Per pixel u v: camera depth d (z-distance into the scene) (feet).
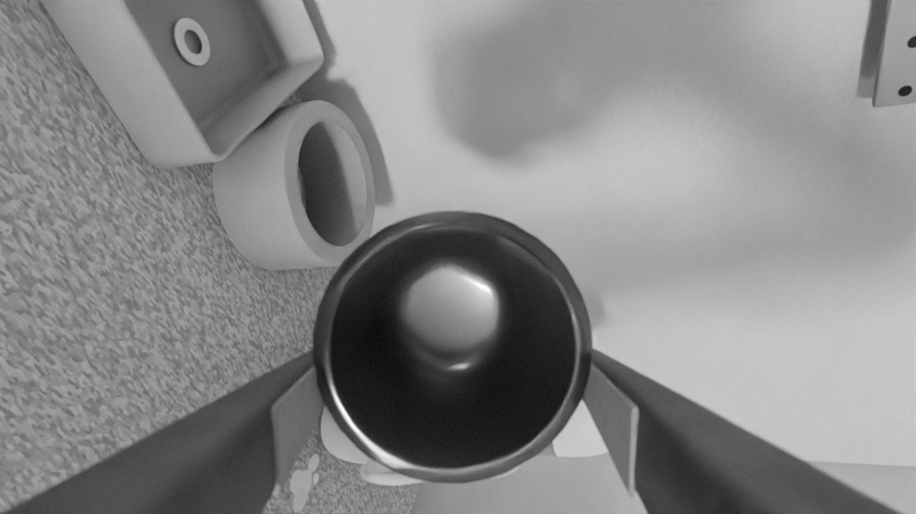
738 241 1.326
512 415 0.573
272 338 1.196
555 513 1.833
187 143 0.880
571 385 0.517
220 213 1.070
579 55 1.144
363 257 0.497
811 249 1.295
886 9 0.975
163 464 0.287
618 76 1.152
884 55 0.954
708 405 1.699
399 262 0.621
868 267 1.290
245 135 0.961
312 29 1.165
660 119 1.188
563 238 1.438
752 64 1.080
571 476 1.916
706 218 1.308
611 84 1.166
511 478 1.968
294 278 1.276
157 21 0.953
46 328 0.771
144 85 0.830
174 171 0.985
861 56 1.029
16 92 0.753
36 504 0.244
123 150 0.895
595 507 1.813
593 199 1.346
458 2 1.134
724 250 1.350
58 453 0.777
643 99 1.170
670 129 1.196
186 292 0.994
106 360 0.849
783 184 1.214
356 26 1.215
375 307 0.630
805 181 1.199
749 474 0.279
